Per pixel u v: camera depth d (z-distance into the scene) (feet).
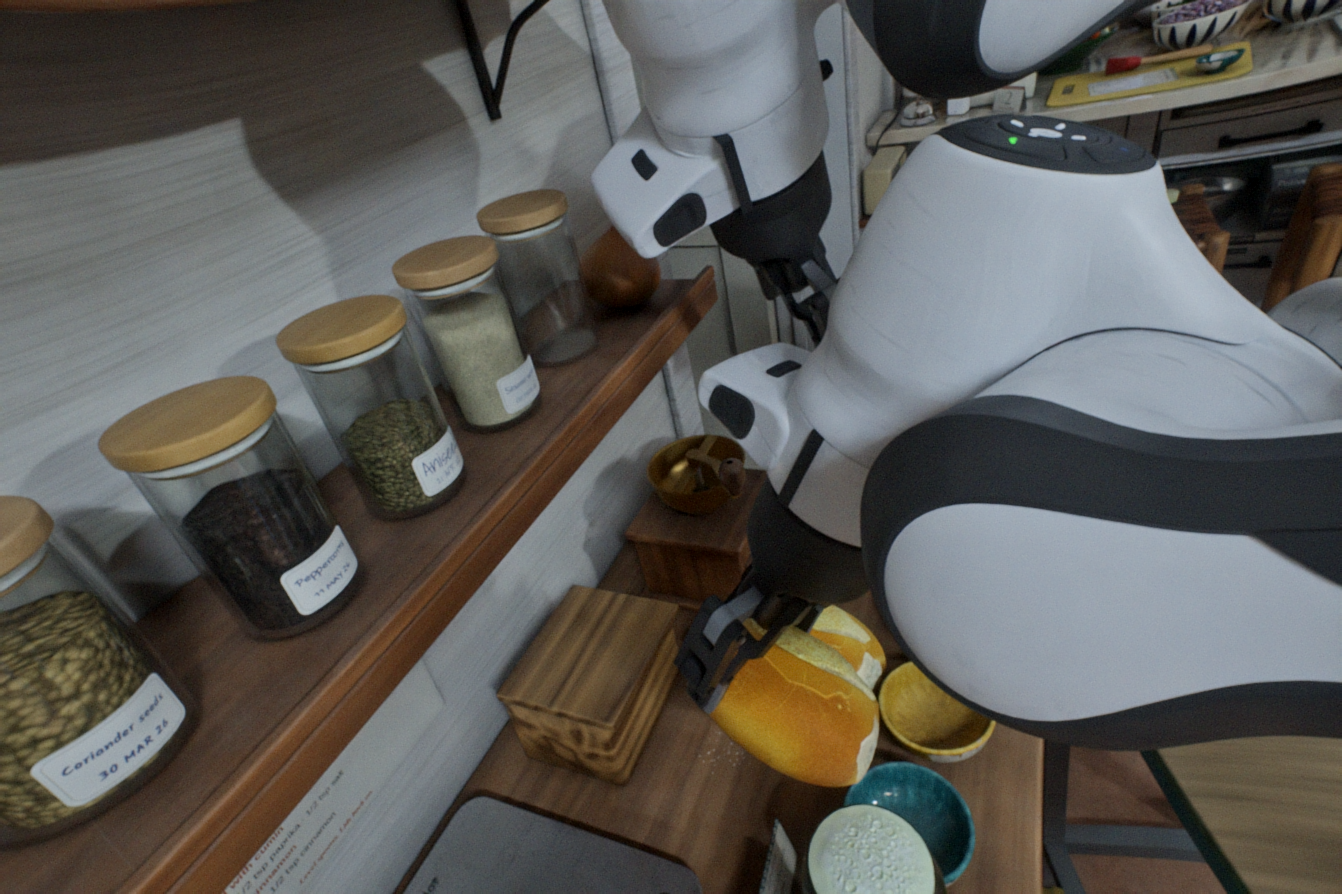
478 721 2.312
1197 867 4.518
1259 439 0.586
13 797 1.043
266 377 1.619
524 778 2.238
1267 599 0.571
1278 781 2.506
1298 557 0.552
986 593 0.666
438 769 2.177
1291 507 0.548
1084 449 0.631
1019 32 0.921
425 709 2.086
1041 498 0.634
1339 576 0.544
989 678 0.696
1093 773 4.956
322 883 1.870
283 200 1.629
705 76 1.158
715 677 1.359
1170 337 0.846
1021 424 0.669
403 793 2.066
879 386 1.011
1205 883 4.463
